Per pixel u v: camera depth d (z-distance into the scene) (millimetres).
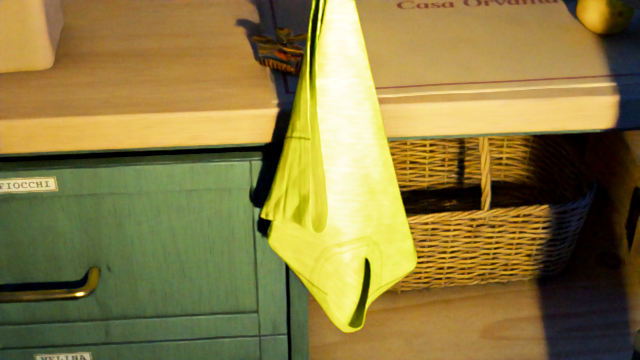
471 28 924
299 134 694
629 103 799
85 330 910
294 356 981
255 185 828
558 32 915
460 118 794
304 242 746
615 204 1337
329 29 659
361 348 1087
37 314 899
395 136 799
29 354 922
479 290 1180
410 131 797
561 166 1251
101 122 766
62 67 846
